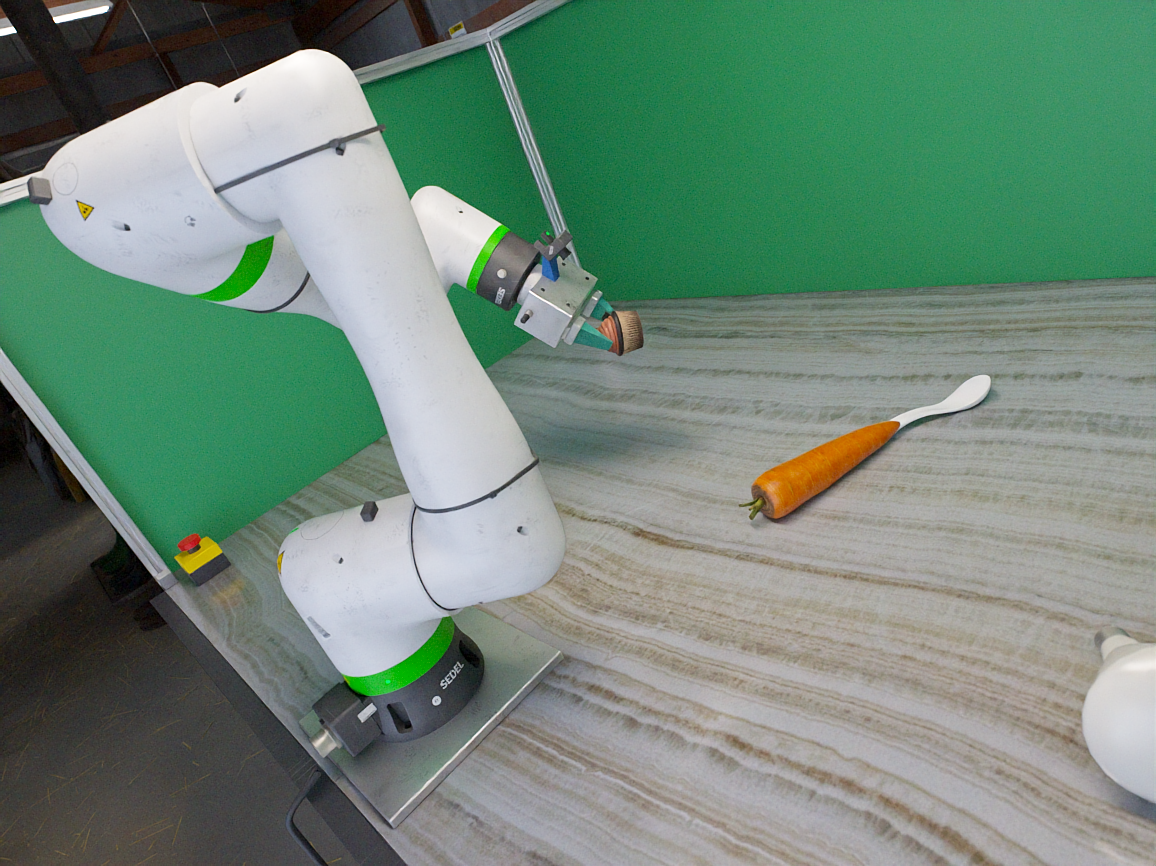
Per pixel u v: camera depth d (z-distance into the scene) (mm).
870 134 1318
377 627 751
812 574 832
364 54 8264
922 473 920
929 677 664
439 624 813
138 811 2078
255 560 1387
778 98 1399
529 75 1803
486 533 675
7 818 2262
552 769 722
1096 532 742
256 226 601
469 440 646
